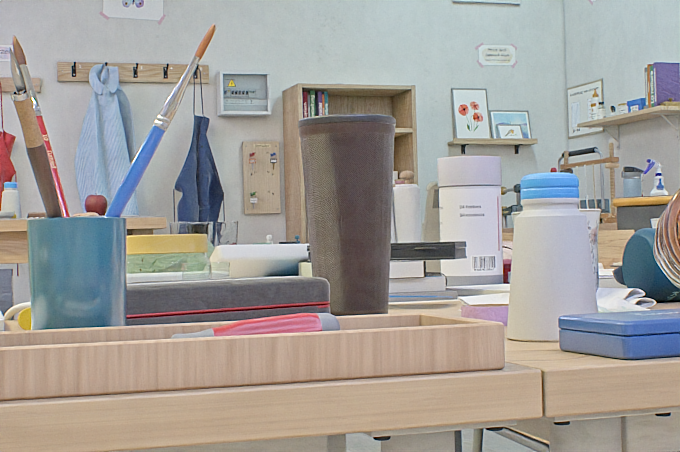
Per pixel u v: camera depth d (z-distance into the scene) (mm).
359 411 556
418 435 598
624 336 615
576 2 6332
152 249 938
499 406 578
